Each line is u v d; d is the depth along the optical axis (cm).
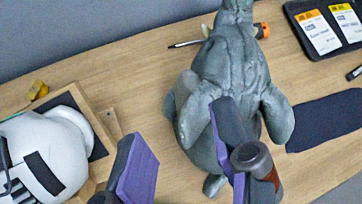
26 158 25.1
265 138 51.2
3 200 24.6
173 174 48.5
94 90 52.6
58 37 50.0
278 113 33.4
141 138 15.3
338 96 54.2
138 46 55.9
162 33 57.0
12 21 40.4
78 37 52.7
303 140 51.0
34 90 45.6
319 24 59.5
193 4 57.1
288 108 33.4
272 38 58.0
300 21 59.3
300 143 50.8
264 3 60.9
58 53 54.6
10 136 25.9
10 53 47.4
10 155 25.1
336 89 55.1
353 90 54.8
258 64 31.9
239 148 10.5
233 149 11.0
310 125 52.0
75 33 51.1
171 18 59.2
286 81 55.0
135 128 50.8
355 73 54.7
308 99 54.0
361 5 61.2
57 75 53.3
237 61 31.6
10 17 39.4
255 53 32.1
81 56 54.7
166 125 51.2
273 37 58.1
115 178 12.5
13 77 54.8
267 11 60.2
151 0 51.1
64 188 27.3
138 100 52.4
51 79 53.0
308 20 59.6
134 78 53.7
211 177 46.8
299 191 48.2
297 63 56.4
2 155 23.4
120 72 54.0
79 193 32.1
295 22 56.8
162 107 52.2
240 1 32.5
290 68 56.0
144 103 52.3
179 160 49.3
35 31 45.4
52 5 41.7
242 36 32.8
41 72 53.3
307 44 55.2
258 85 32.6
